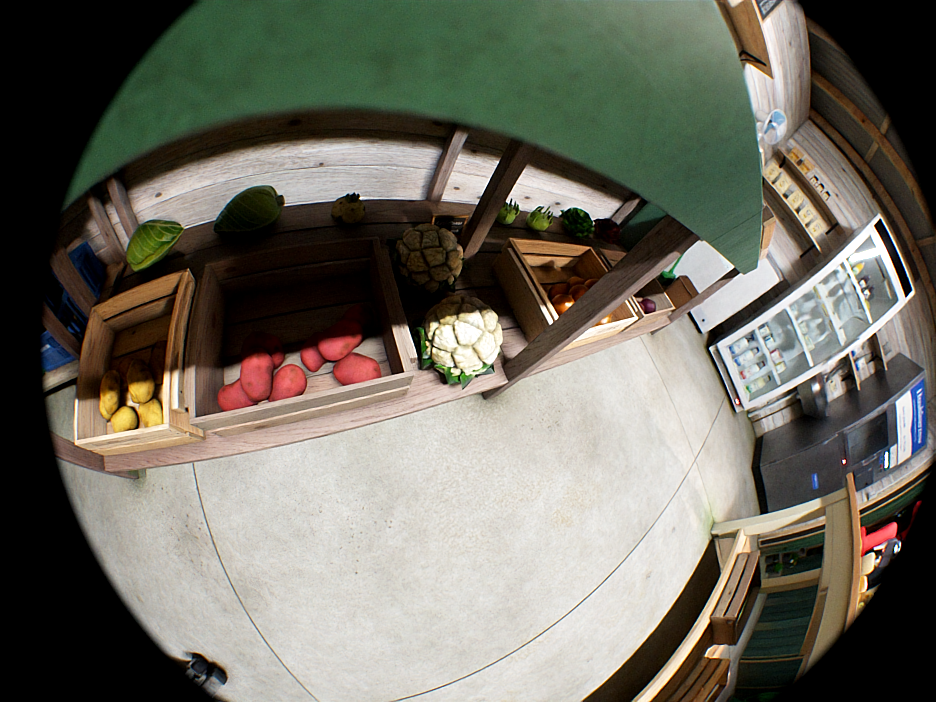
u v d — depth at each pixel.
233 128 0.259
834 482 0.537
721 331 1.924
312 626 0.224
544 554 0.531
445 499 0.521
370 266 0.505
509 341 0.635
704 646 0.270
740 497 1.062
